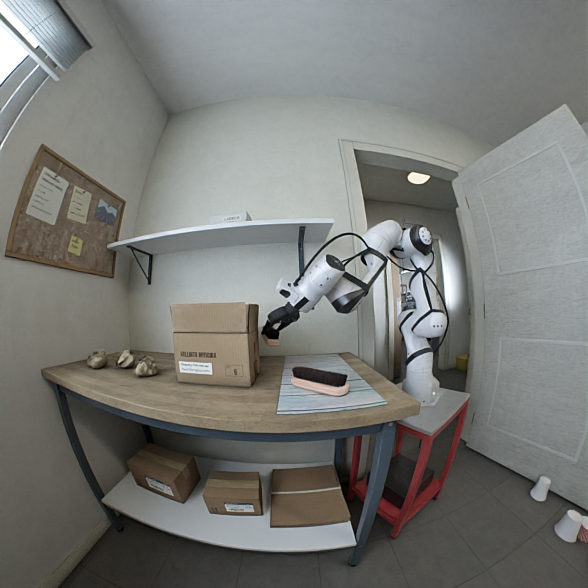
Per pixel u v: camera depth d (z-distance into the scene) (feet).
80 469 1.182
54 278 1.477
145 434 2.772
